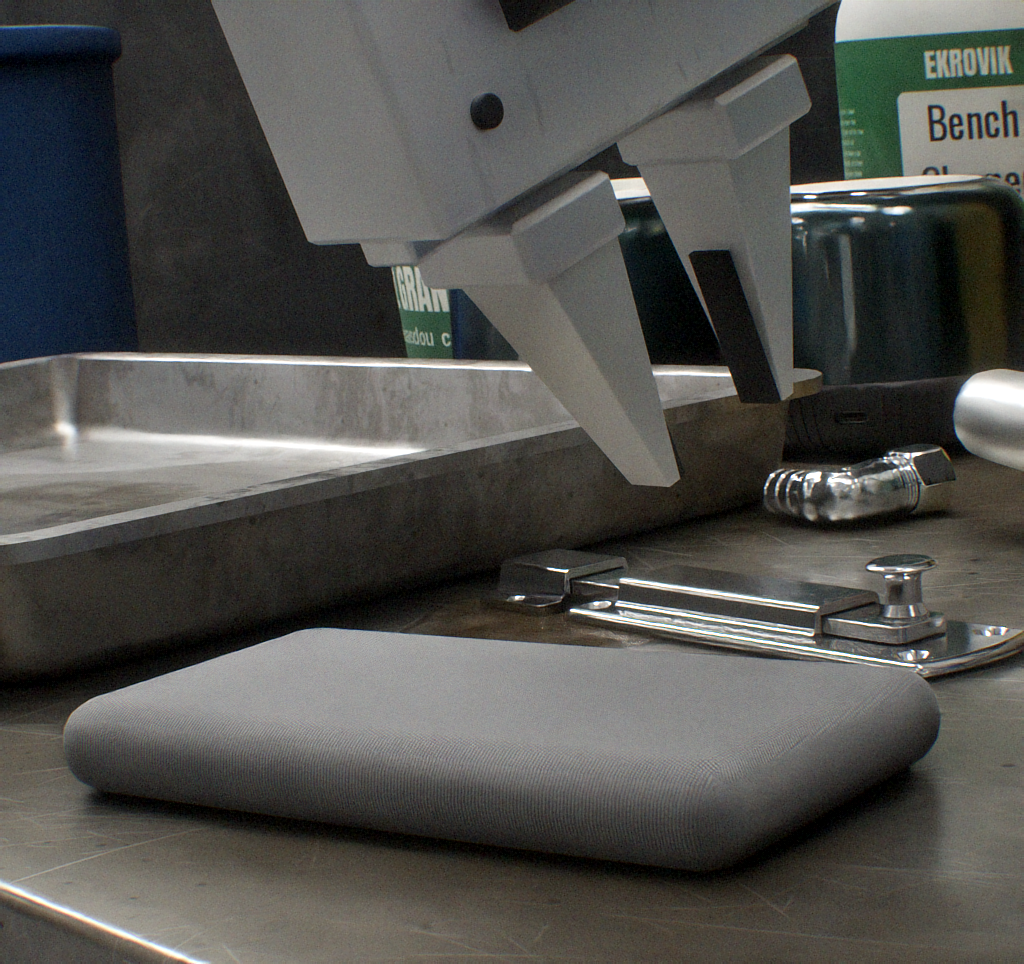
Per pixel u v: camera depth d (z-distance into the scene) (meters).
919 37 0.764
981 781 0.372
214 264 1.386
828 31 1.012
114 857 0.371
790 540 0.583
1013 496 0.615
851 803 0.367
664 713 0.367
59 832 0.387
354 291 1.290
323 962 0.317
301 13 0.398
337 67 0.399
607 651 0.411
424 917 0.332
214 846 0.373
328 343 1.315
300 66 0.405
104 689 0.487
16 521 0.688
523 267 0.420
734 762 0.340
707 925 0.319
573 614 0.510
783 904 0.325
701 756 0.341
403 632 0.515
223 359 0.811
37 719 0.465
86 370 0.868
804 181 1.037
